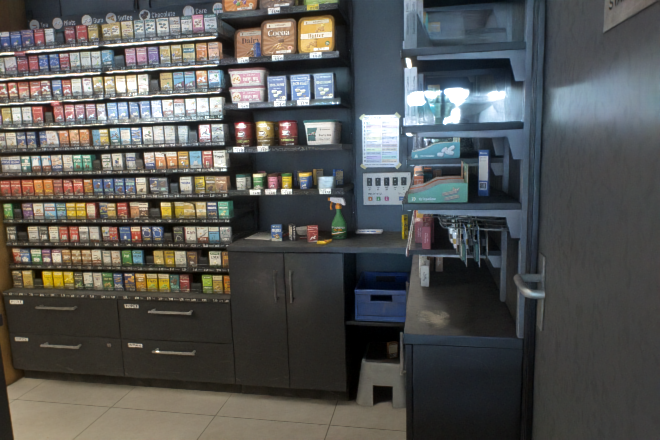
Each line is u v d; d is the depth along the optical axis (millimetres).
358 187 2799
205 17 2433
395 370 2524
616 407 685
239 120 2706
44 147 2710
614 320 692
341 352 2494
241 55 2581
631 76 633
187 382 2777
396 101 2685
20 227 2877
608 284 714
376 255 2830
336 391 2609
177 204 2645
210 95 2670
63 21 2966
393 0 2607
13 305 2838
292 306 2506
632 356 631
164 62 2511
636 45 618
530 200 1167
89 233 2765
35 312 2817
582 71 831
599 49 749
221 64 2441
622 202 663
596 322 765
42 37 2619
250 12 2380
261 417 2478
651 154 577
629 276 640
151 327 2685
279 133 2505
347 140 2756
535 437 1196
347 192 2816
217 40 2545
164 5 2850
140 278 2735
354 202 2817
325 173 2823
